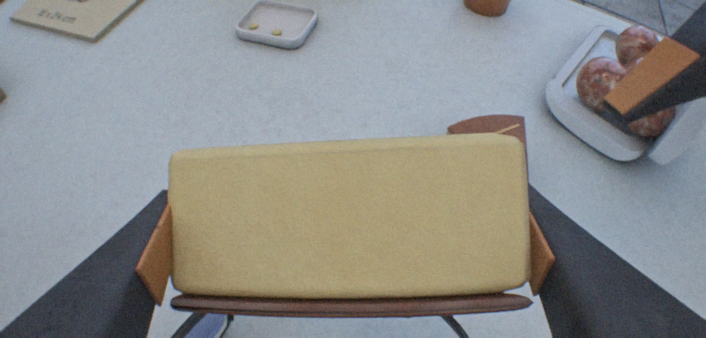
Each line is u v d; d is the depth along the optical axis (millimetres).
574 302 73
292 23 424
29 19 423
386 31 429
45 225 273
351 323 254
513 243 86
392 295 88
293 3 453
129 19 430
